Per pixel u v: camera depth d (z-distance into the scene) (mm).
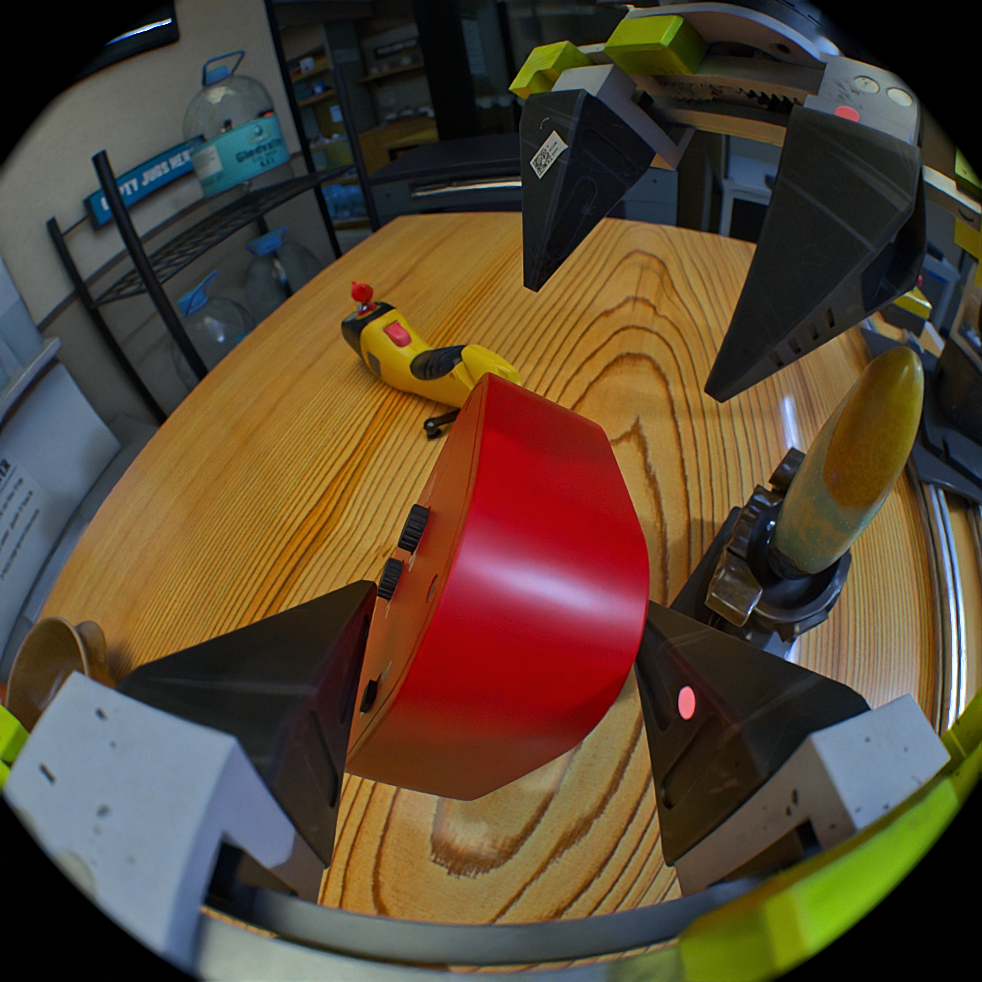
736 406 293
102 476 563
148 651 225
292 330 457
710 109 71
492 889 133
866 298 51
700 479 258
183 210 662
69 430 484
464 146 1036
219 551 273
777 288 56
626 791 157
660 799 57
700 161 1839
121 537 296
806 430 270
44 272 409
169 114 488
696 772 51
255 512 291
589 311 392
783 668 56
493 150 918
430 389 300
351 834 155
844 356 319
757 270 58
